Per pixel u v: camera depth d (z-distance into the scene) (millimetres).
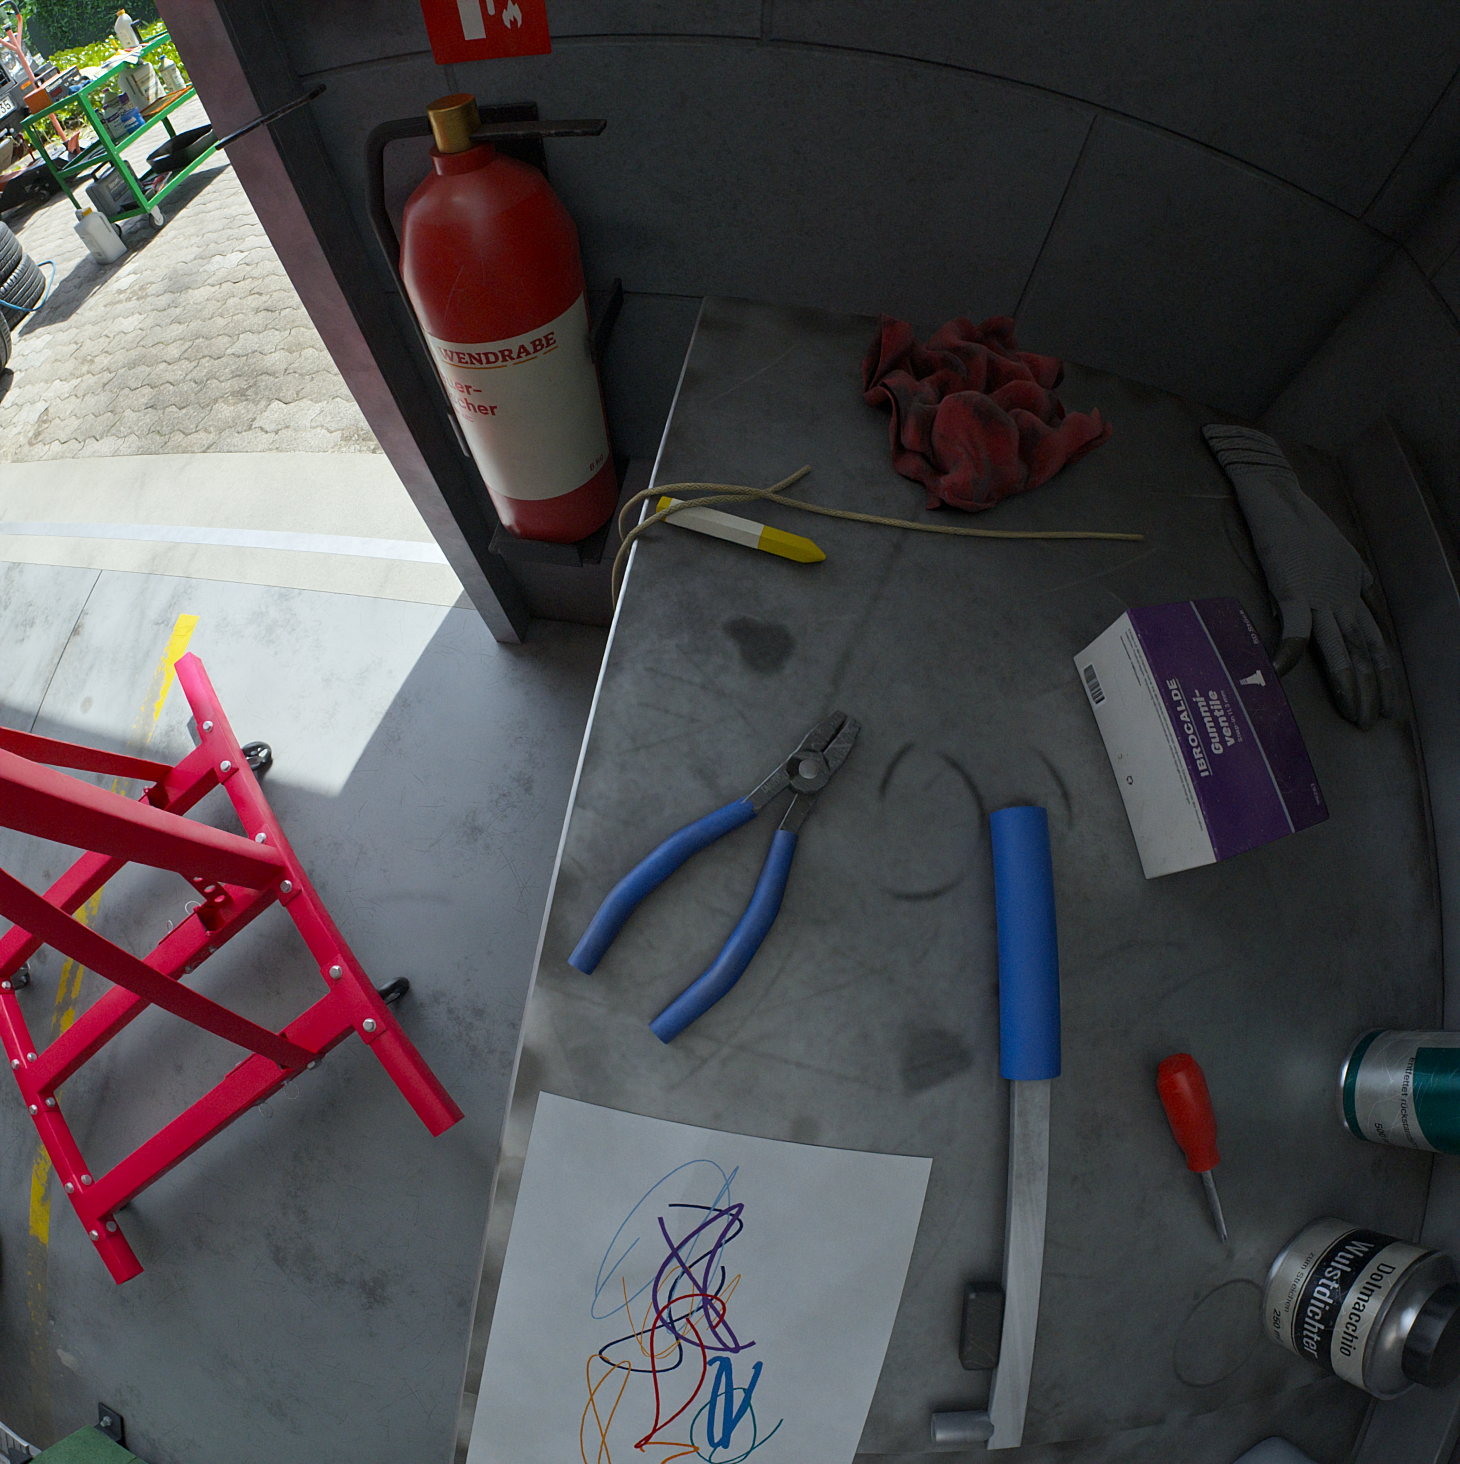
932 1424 187
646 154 432
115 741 1212
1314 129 255
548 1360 205
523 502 673
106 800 624
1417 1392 131
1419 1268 132
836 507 347
